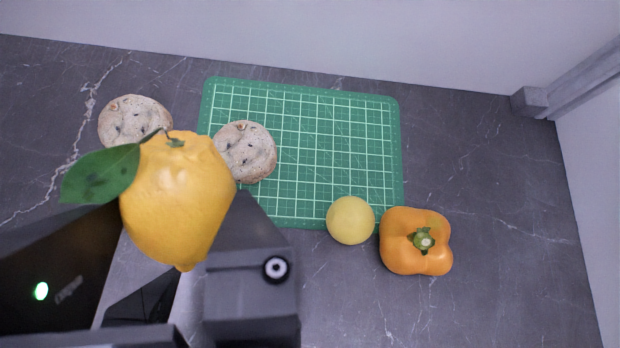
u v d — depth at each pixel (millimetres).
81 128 479
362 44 503
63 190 156
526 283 510
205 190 169
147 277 434
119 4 446
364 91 571
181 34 494
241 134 493
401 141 552
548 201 560
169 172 162
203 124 506
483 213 535
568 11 436
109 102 480
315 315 451
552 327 495
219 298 98
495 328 482
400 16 452
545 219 549
